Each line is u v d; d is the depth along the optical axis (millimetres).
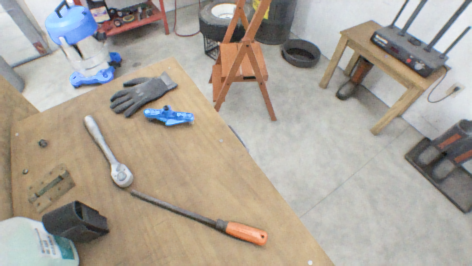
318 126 1695
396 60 1318
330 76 1798
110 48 2260
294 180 1443
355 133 1662
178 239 420
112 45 2292
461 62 1245
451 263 1133
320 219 1297
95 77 1821
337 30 1941
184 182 489
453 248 1179
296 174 1467
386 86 1776
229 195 474
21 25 1888
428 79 1223
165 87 635
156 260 397
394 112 1424
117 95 613
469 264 1126
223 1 1880
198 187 483
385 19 1532
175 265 393
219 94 1482
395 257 1162
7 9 1733
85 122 549
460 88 1305
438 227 1252
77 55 1617
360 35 1469
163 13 2180
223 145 545
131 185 481
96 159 516
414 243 1202
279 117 1738
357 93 1914
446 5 1183
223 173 503
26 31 1947
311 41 2278
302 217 1305
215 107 1578
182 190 478
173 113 565
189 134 561
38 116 590
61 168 497
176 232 428
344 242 1218
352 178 1449
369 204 1345
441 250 1175
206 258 402
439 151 1432
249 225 439
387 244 1204
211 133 564
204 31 1789
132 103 602
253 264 397
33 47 2084
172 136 557
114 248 405
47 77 2005
